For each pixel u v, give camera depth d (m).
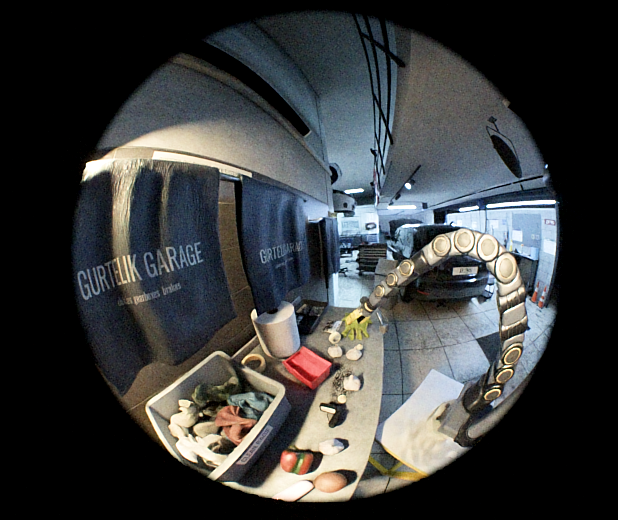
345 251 6.784
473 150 0.677
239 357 0.447
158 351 0.109
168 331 0.143
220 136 0.384
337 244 1.765
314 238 1.418
